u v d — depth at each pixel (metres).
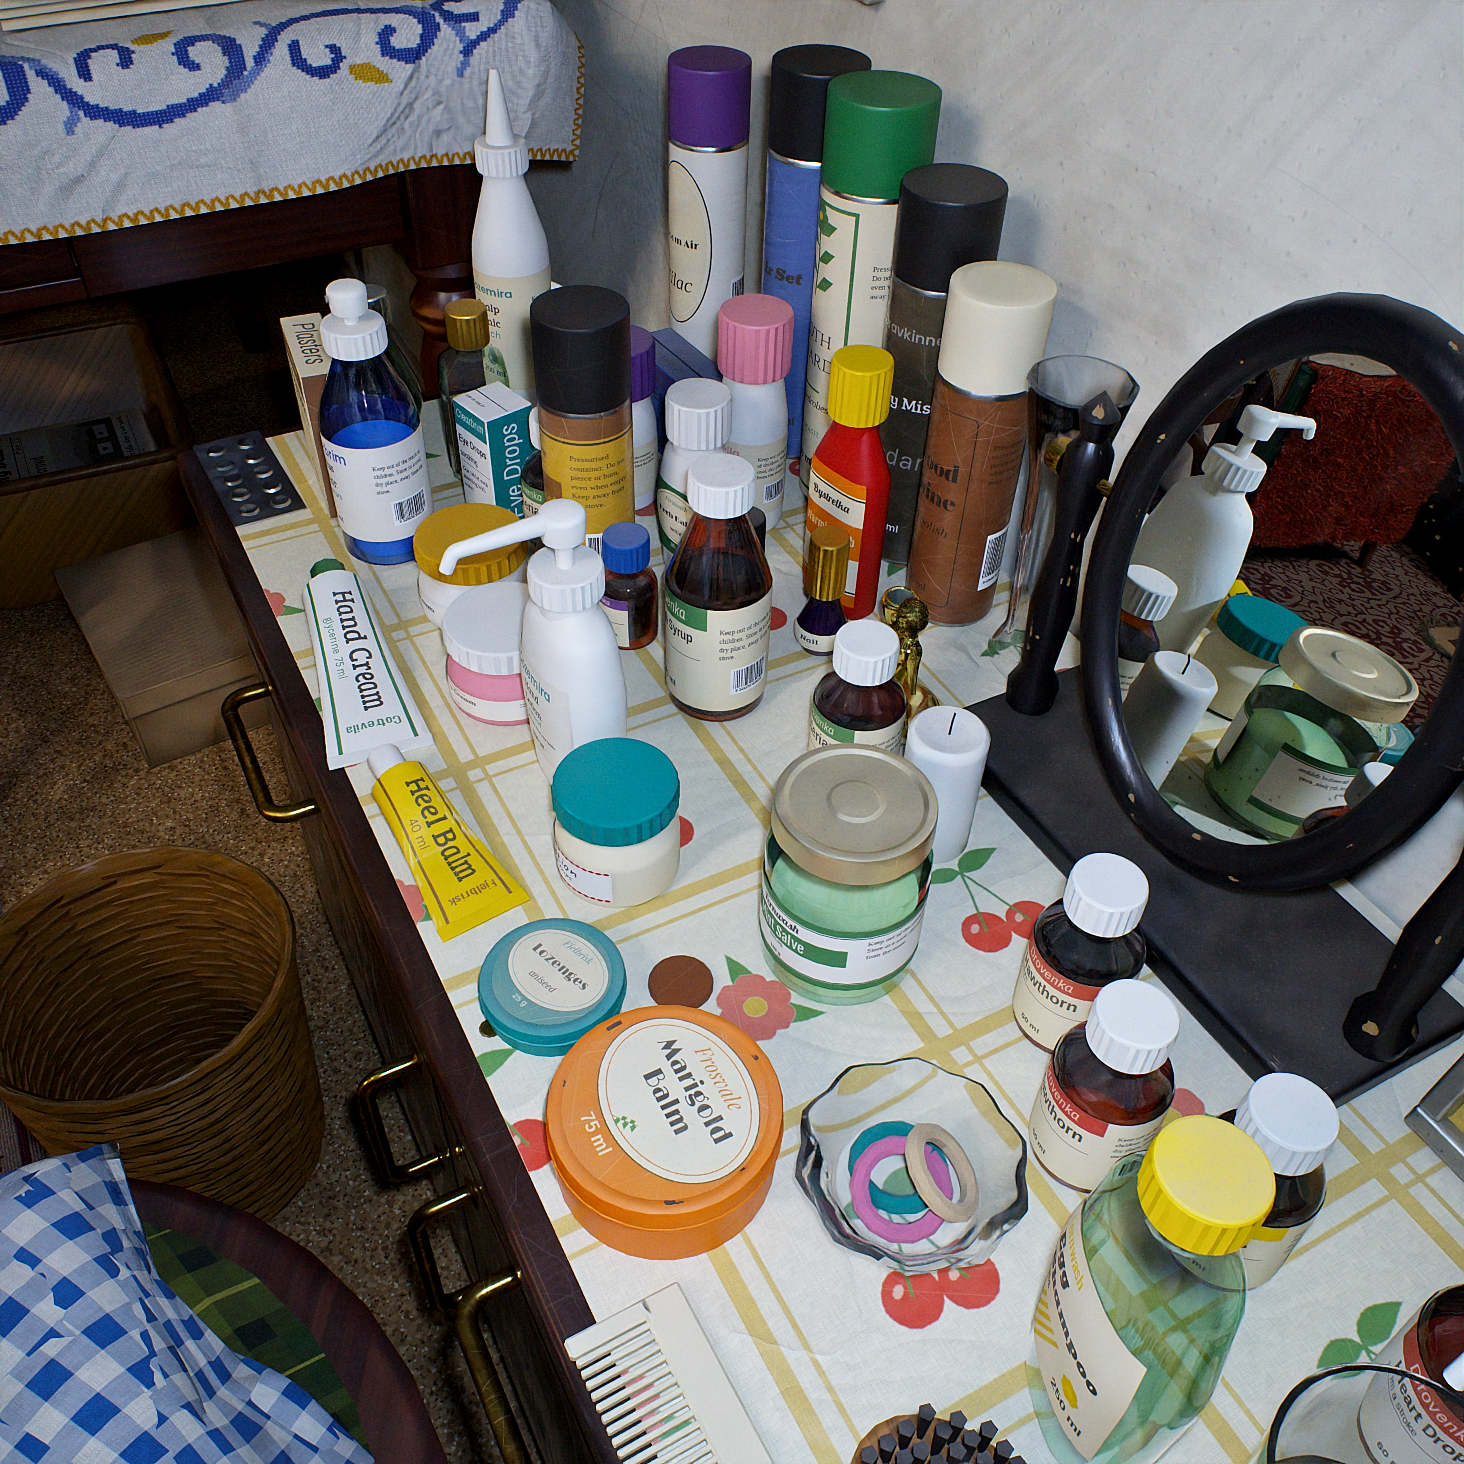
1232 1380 0.450
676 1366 0.444
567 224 1.288
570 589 0.557
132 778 1.417
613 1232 0.467
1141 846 0.601
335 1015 1.207
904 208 0.652
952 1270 0.475
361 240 0.940
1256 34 0.545
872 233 0.697
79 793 1.399
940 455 0.674
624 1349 0.448
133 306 2.201
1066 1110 0.471
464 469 0.787
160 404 1.805
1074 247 0.677
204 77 0.773
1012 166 0.700
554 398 0.652
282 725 0.899
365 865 0.607
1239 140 0.568
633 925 0.584
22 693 1.510
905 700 0.620
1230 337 0.491
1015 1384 0.447
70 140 0.756
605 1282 0.469
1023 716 0.662
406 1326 1.007
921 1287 0.470
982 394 0.641
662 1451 0.430
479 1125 0.514
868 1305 0.465
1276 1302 0.469
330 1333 0.561
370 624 0.696
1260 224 0.572
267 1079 0.951
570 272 1.321
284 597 0.747
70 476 1.524
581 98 0.909
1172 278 0.625
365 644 0.689
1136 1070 0.450
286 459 0.850
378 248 2.002
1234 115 0.566
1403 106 0.498
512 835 0.621
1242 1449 0.434
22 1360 0.461
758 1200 0.481
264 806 0.736
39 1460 0.437
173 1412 0.457
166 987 1.094
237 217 0.891
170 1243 0.573
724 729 0.677
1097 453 0.563
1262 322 0.477
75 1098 1.051
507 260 0.812
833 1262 0.476
